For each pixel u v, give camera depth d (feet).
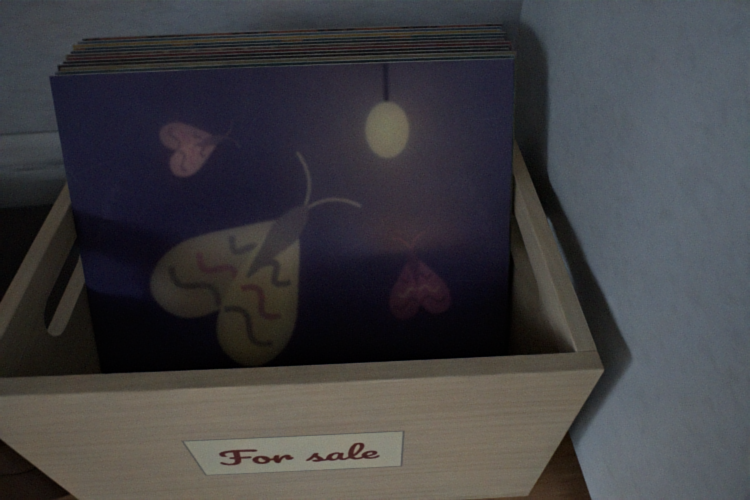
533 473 1.262
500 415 1.017
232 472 1.168
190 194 1.215
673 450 0.837
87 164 1.190
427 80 1.168
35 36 1.561
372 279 1.280
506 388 0.937
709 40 0.692
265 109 1.172
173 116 1.170
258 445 1.067
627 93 0.904
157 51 1.211
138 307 1.280
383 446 1.099
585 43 1.044
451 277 1.286
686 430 0.799
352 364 0.919
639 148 0.879
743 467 0.681
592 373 0.912
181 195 1.215
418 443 1.097
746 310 0.660
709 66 0.696
